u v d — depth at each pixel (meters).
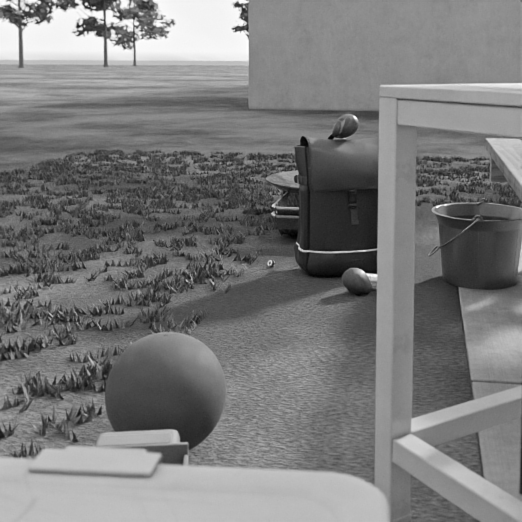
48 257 2.872
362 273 2.407
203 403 1.364
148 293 2.364
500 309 2.278
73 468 0.573
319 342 2.006
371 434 1.513
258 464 1.398
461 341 2.019
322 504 0.540
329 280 2.575
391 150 1.031
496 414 1.166
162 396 1.336
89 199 4.010
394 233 1.035
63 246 3.000
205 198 4.119
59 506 0.537
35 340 1.981
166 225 3.375
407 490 1.081
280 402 1.652
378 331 1.072
